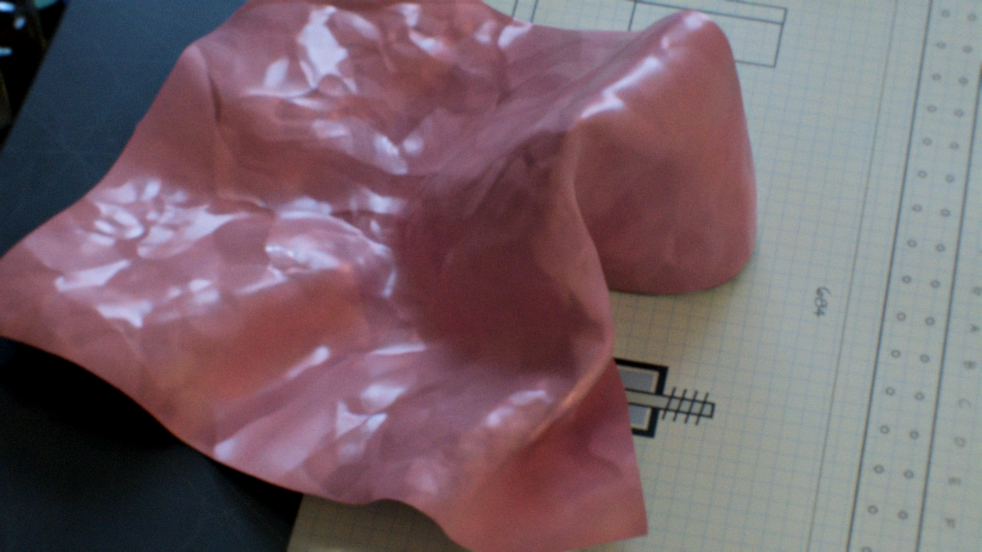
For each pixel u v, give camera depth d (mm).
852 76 737
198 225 700
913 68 738
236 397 671
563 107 656
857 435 667
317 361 677
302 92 719
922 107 730
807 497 657
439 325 674
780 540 650
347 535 650
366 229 703
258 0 742
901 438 667
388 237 701
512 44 730
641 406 672
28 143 722
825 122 726
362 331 682
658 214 669
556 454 655
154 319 661
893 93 733
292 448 653
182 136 714
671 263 680
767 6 752
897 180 714
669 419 670
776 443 666
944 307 690
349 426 650
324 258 683
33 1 1564
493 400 629
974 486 659
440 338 671
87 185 714
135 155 716
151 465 662
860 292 693
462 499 615
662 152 651
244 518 653
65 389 675
